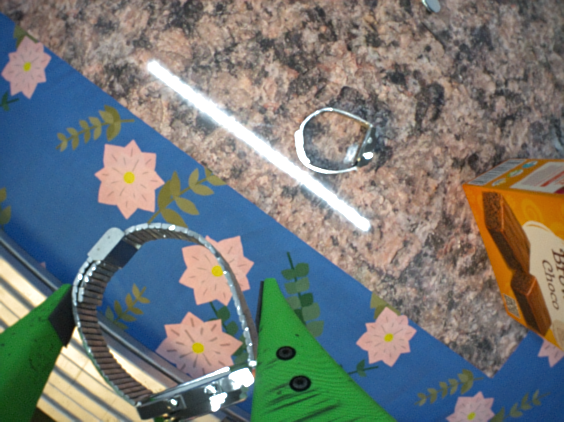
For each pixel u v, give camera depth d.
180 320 0.367
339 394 0.078
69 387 0.329
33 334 0.102
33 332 0.102
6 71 0.331
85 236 0.354
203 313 0.367
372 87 0.348
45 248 0.353
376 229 0.363
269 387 0.082
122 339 0.351
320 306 0.371
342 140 0.352
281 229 0.361
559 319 0.273
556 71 0.353
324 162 0.354
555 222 0.234
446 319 0.377
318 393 0.079
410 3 0.340
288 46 0.340
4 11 0.321
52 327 0.110
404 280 0.370
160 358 0.366
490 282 0.375
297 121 0.349
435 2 0.331
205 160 0.349
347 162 0.355
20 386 0.090
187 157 0.350
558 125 0.360
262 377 0.085
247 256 0.363
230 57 0.339
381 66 0.346
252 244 0.362
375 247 0.365
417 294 0.372
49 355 0.106
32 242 0.352
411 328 0.379
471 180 0.358
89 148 0.345
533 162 0.310
